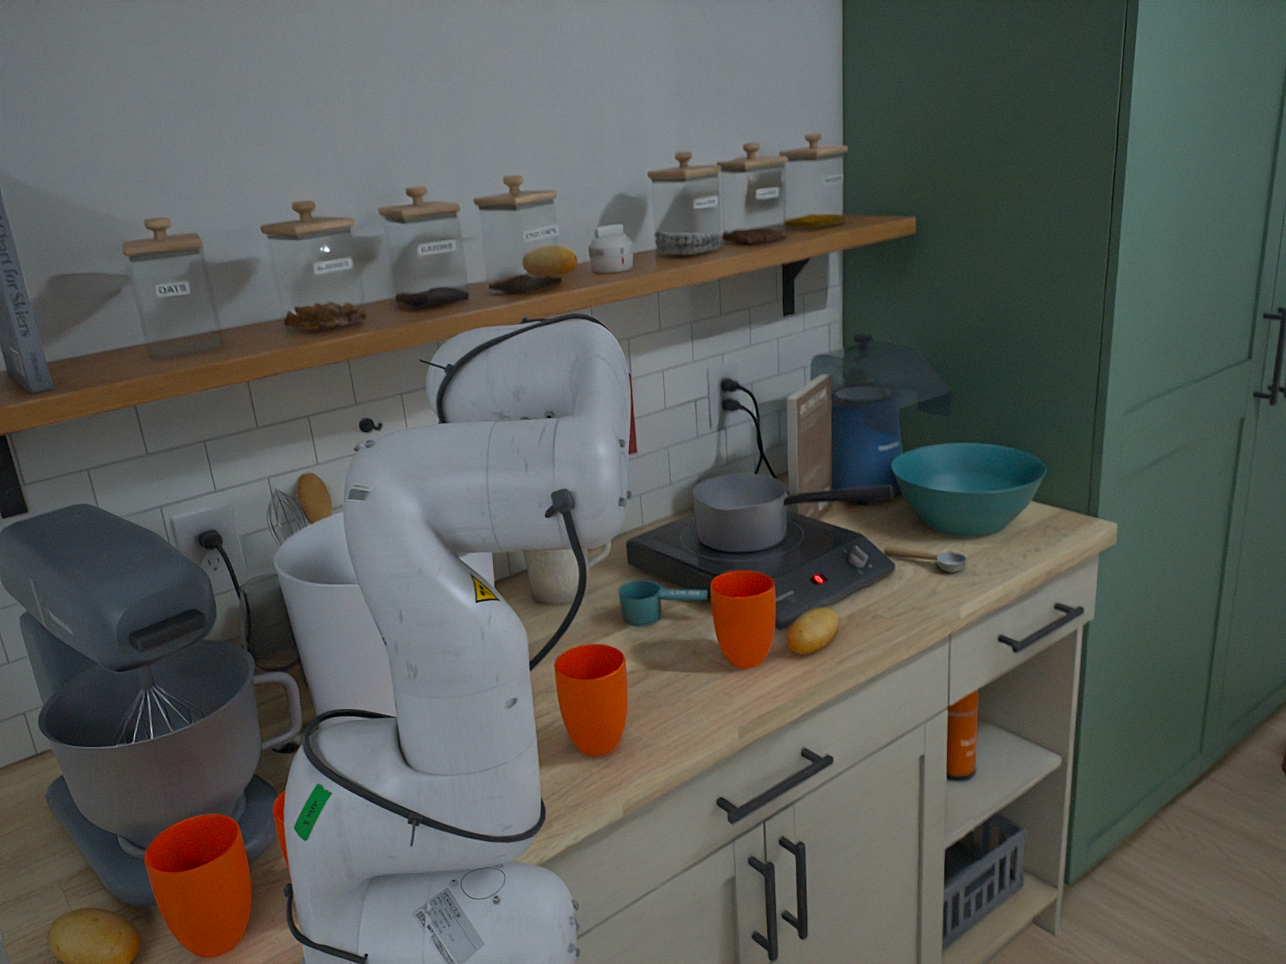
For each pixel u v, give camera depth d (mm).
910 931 1790
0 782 1380
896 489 2013
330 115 1487
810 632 1487
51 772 1392
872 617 1595
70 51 1282
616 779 1270
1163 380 1928
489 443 646
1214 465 2138
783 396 2158
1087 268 1772
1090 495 1881
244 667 1227
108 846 1182
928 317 2051
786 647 1531
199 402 1458
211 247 1431
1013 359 1928
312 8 1440
